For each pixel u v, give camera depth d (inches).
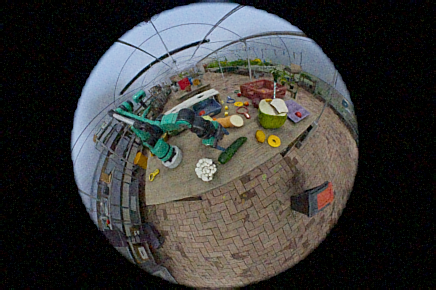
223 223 29.81
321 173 21.11
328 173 17.04
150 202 13.78
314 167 26.14
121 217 20.12
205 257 16.53
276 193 30.48
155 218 35.84
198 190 13.55
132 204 35.72
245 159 14.44
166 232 28.89
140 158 56.65
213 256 16.77
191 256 16.91
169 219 35.11
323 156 24.62
